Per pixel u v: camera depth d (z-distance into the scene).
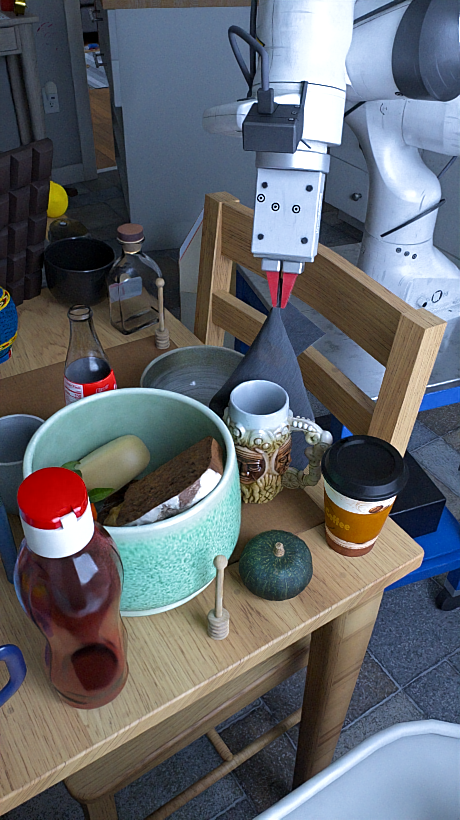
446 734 0.594
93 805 0.831
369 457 0.671
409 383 0.732
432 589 1.588
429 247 1.102
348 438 0.687
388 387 0.757
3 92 3.000
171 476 0.625
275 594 0.652
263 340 0.719
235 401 0.728
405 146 1.030
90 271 1.017
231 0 2.332
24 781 0.542
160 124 2.544
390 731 0.591
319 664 0.878
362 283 0.764
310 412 0.789
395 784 0.568
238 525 0.651
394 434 0.774
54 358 0.982
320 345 1.105
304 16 0.586
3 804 0.534
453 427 2.030
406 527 1.384
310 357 0.883
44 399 0.906
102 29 2.656
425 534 1.426
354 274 0.780
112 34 2.321
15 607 0.665
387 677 1.418
